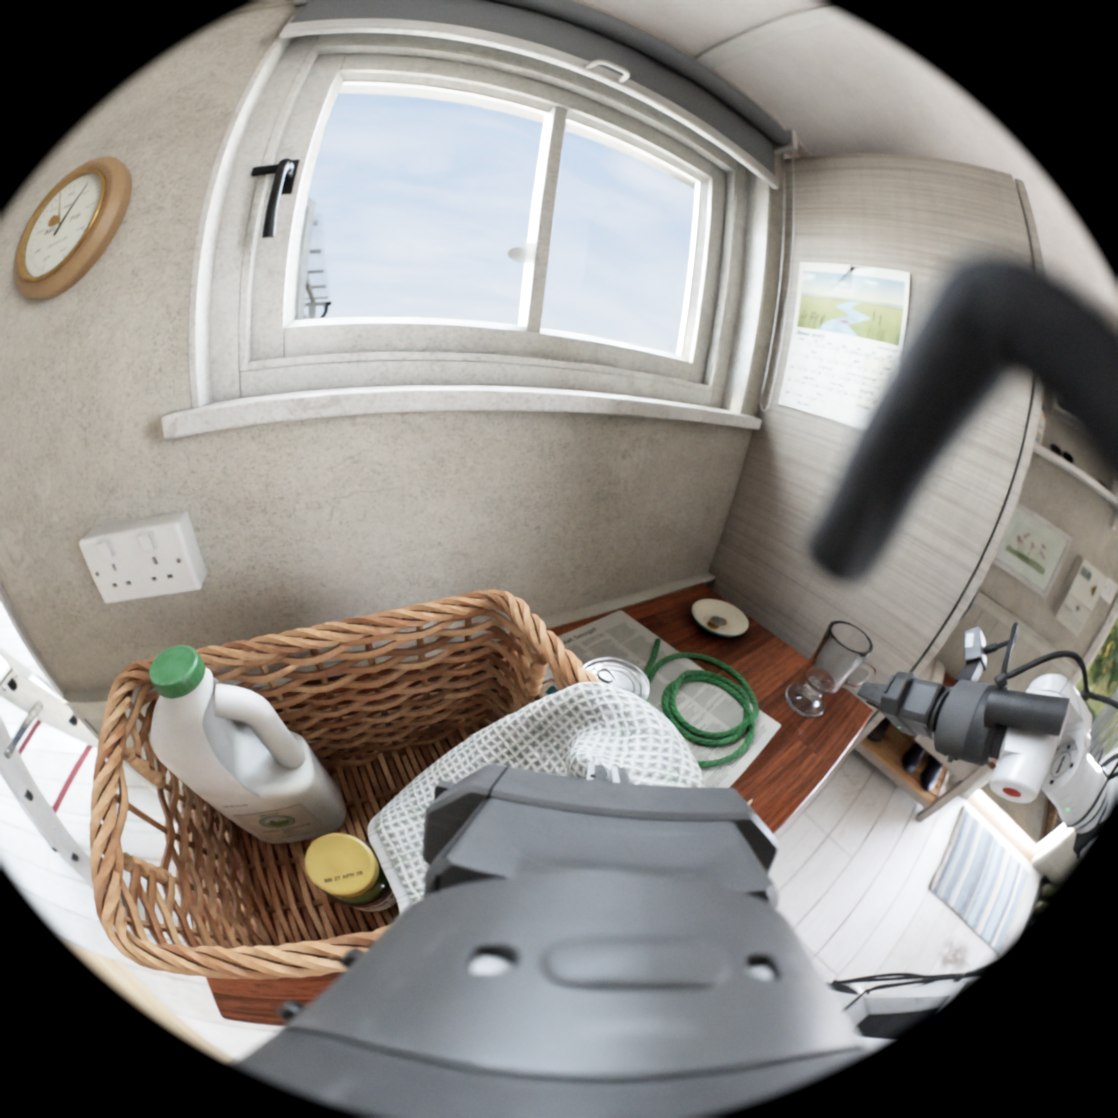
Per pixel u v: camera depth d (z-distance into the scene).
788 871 0.708
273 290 0.281
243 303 0.258
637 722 0.211
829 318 0.438
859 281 0.363
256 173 0.174
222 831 0.186
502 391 0.373
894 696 0.268
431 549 0.459
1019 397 0.195
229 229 0.203
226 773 0.155
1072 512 0.397
